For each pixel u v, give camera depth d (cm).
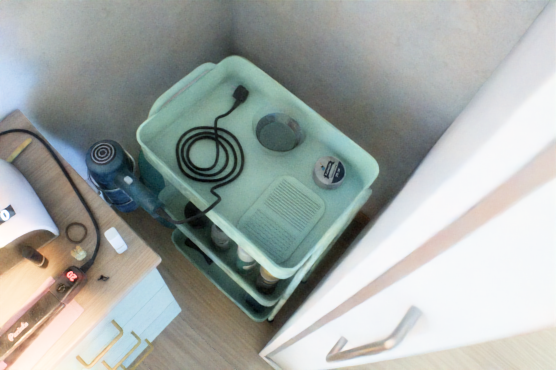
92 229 75.7
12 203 66.4
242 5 123.4
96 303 70.5
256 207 85.2
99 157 78.5
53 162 80.0
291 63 127.4
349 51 107.8
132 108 121.4
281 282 111.4
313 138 93.9
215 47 135.7
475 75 86.8
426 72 95.5
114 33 95.1
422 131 109.6
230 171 87.6
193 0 110.3
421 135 110.9
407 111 108.5
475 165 18.7
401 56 97.3
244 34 133.0
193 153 88.8
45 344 66.2
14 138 80.9
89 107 105.4
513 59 43.3
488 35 78.3
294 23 114.1
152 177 129.1
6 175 69.0
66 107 98.2
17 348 64.0
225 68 93.2
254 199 86.3
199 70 86.3
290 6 110.5
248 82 96.9
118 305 77.9
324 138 91.8
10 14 69.0
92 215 76.2
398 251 28.9
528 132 15.6
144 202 77.3
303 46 118.4
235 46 141.1
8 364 62.8
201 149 89.4
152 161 83.8
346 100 122.2
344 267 55.7
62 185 78.3
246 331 143.5
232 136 90.9
